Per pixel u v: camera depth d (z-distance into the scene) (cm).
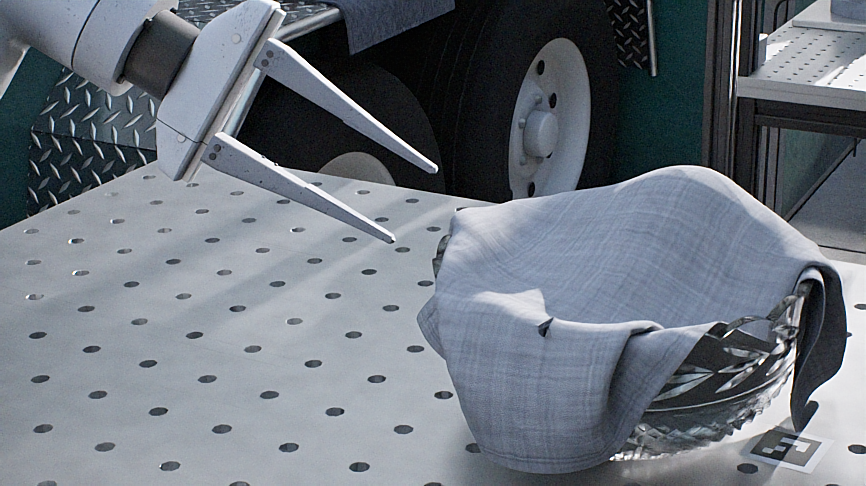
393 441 90.0
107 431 92.2
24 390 97.6
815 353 93.6
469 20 264.1
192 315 108.0
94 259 118.6
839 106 177.1
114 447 90.3
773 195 317.8
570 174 302.5
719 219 89.8
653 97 323.7
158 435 91.5
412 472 86.6
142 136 189.4
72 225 125.9
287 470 87.2
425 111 262.2
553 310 86.1
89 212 128.7
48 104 198.2
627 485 84.9
